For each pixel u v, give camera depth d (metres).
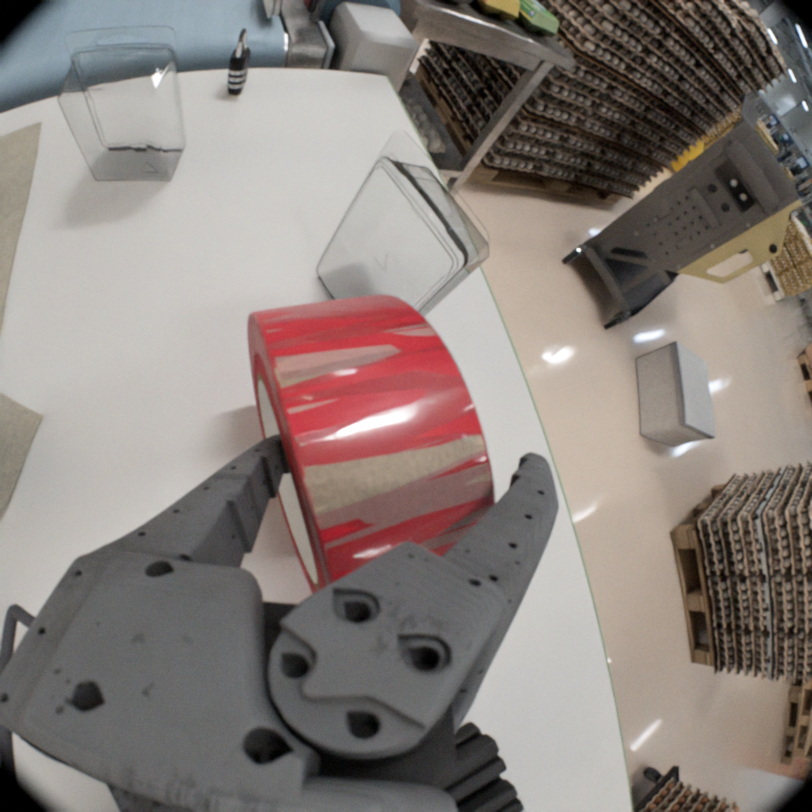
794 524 0.990
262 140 0.243
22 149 0.161
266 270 0.220
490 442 0.248
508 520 0.075
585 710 0.223
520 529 0.073
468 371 0.256
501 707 0.203
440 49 1.418
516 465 0.251
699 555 1.379
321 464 0.084
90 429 0.160
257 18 0.257
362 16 0.276
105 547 0.056
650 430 1.524
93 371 0.167
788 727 1.810
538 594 0.233
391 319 0.112
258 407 0.170
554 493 0.085
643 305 1.650
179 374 0.186
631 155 1.533
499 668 0.210
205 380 0.191
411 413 0.095
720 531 1.279
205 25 0.232
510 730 0.200
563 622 0.235
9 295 0.150
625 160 1.547
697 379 1.484
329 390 0.091
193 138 0.221
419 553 0.053
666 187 1.146
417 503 0.092
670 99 1.108
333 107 0.279
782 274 3.348
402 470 0.091
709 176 0.992
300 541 0.159
